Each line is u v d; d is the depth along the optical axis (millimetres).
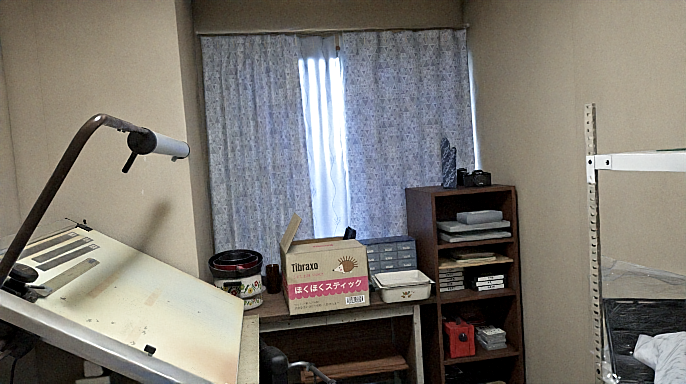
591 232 1415
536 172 2584
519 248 2818
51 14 2231
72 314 1401
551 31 2361
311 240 2839
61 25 2240
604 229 2105
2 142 2149
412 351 2750
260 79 3006
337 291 2508
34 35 2225
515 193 2813
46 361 2305
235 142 3014
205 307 2021
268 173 3053
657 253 1831
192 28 2980
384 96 3132
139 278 1958
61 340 1149
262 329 2509
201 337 1704
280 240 3062
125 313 1583
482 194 3109
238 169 3031
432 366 2875
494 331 2882
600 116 2074
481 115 3156
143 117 2316
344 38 3047
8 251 899
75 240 2009
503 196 2843
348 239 2821
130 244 2336
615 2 1939
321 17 3163
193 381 1231
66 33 2245
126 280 1866
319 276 2485
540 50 2463
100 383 1342
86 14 2254
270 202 3066
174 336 1602
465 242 2722
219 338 1777
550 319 2563
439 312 2717
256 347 1964
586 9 2107
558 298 2478
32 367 2256
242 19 3087
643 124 1848
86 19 2255
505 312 2930
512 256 2794
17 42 2215
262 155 2992
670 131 1731
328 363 2838
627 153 1321
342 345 3087
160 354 1435
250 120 3023
